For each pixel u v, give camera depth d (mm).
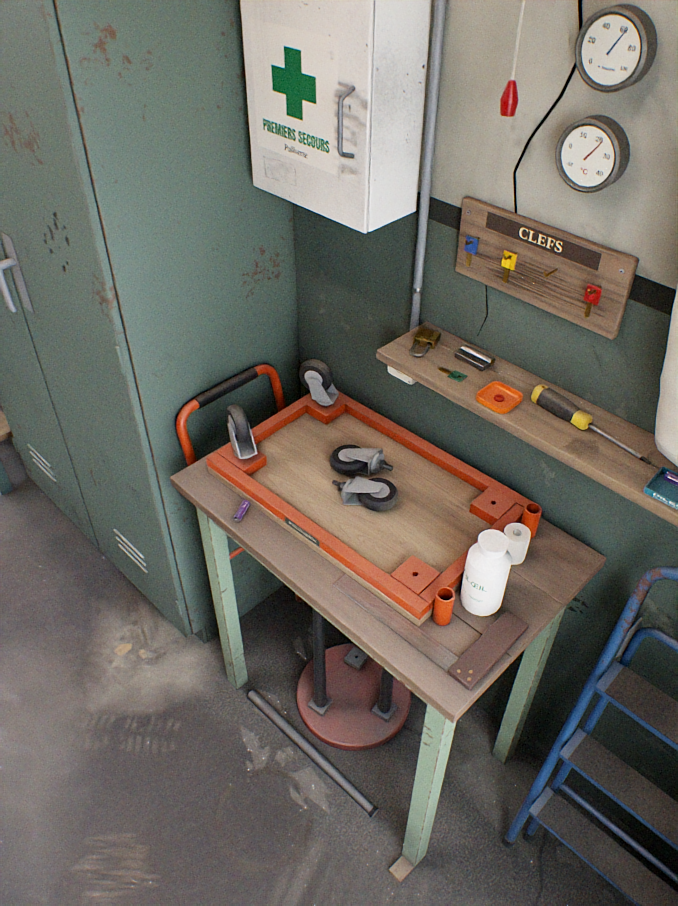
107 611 2150
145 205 1252
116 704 1929
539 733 1776
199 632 2046
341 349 1616
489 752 1831
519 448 1366
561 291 1119
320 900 1582
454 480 1439
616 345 1112
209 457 1456
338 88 1095
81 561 2290
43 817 1711
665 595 1278
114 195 1201
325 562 1309
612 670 1324
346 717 1868
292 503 1393
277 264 1545
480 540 1148
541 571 1293
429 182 1207
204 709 1919
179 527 1733
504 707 1835
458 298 1298
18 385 1998
